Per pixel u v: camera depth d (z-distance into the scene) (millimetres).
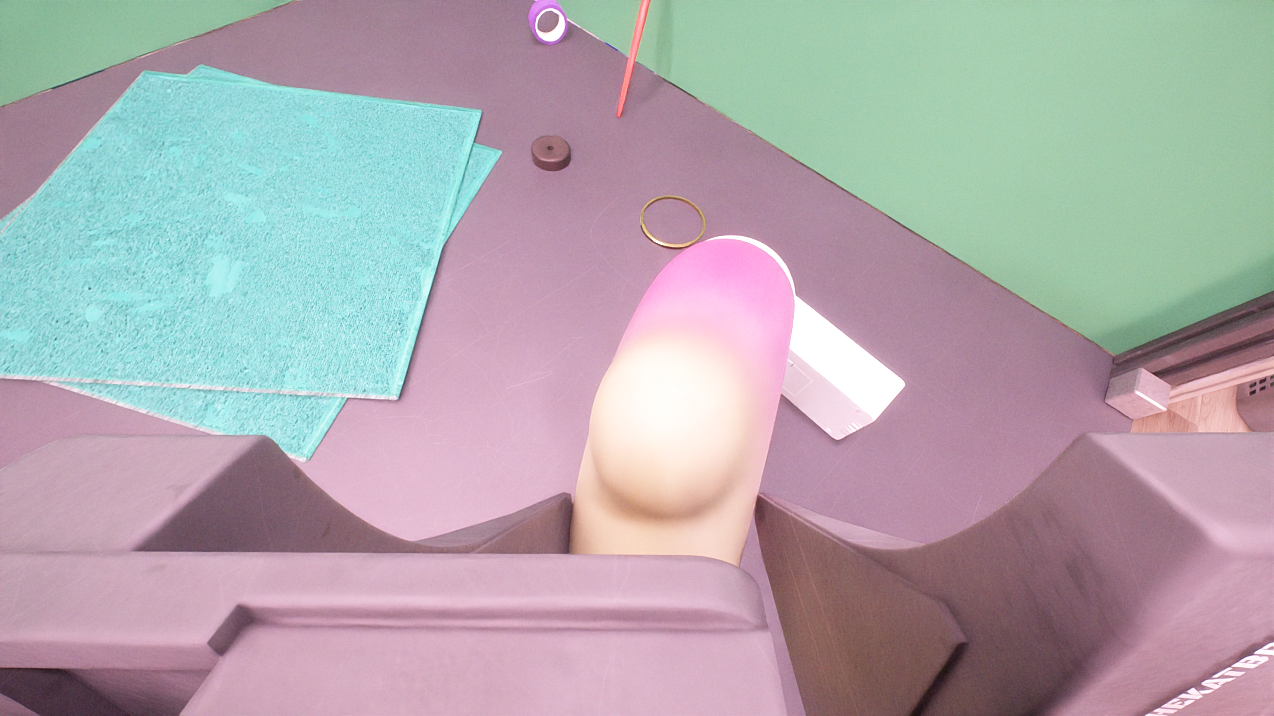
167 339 319
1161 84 292
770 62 441
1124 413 391
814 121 452
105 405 301
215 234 362
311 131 425
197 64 454
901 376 384
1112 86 306
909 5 345
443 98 473
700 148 484
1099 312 405
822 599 89
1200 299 353
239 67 459
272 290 346
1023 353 410
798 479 333
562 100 493
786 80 443
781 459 339
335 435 310
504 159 444
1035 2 303
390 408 322
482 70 500
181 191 378
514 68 508
